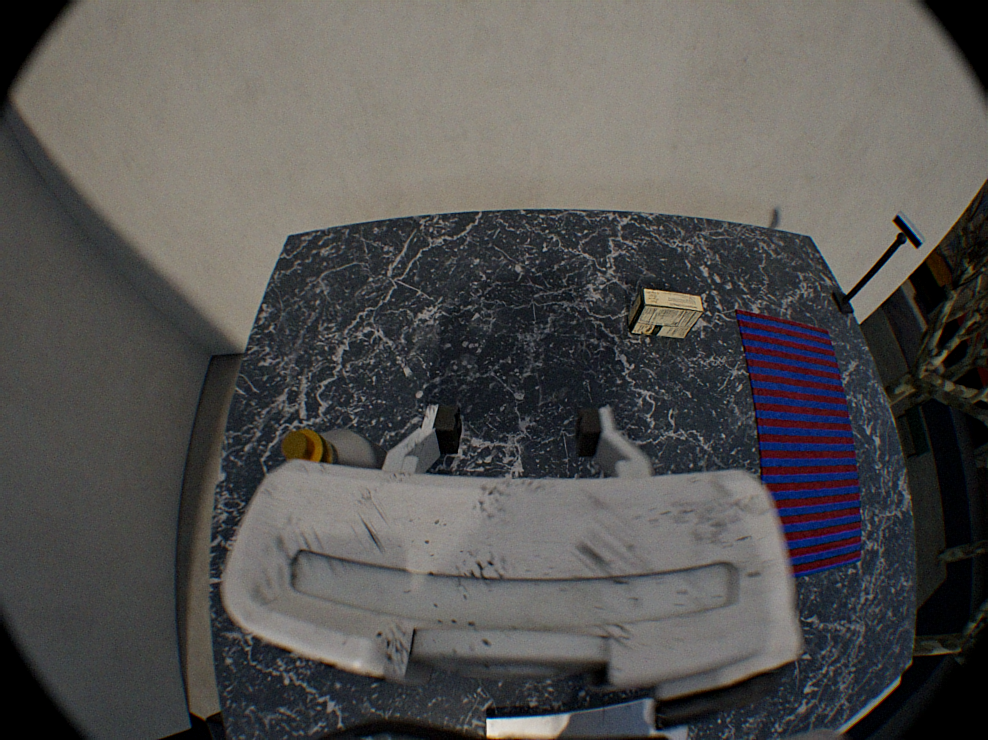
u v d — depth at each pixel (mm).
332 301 653
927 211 640
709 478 114
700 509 104
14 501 303
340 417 543
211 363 1592
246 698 304
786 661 61
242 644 355
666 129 706
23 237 369
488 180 874
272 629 66
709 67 529
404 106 662
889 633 257
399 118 689
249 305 1267
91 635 421
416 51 543
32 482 411
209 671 839
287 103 594
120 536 794
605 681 80
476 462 507
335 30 464
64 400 631
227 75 476
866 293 1213
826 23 298
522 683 354
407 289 658
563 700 337
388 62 557
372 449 231
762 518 96
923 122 352
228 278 1105
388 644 71
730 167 776
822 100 495
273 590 81
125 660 521
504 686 352
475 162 821
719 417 522
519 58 571
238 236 937
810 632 323
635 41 510
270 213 884
